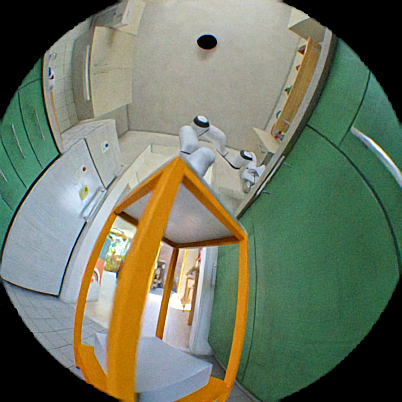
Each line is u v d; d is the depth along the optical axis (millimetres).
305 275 170
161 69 1035
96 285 821
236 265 512
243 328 219
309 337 70
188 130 659
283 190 326
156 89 1281
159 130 1827
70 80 332
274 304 214
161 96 1372
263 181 425
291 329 122
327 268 125
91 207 793
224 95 1301
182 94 1347
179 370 102
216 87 1225
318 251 161
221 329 387
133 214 428
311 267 164
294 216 260
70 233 560
